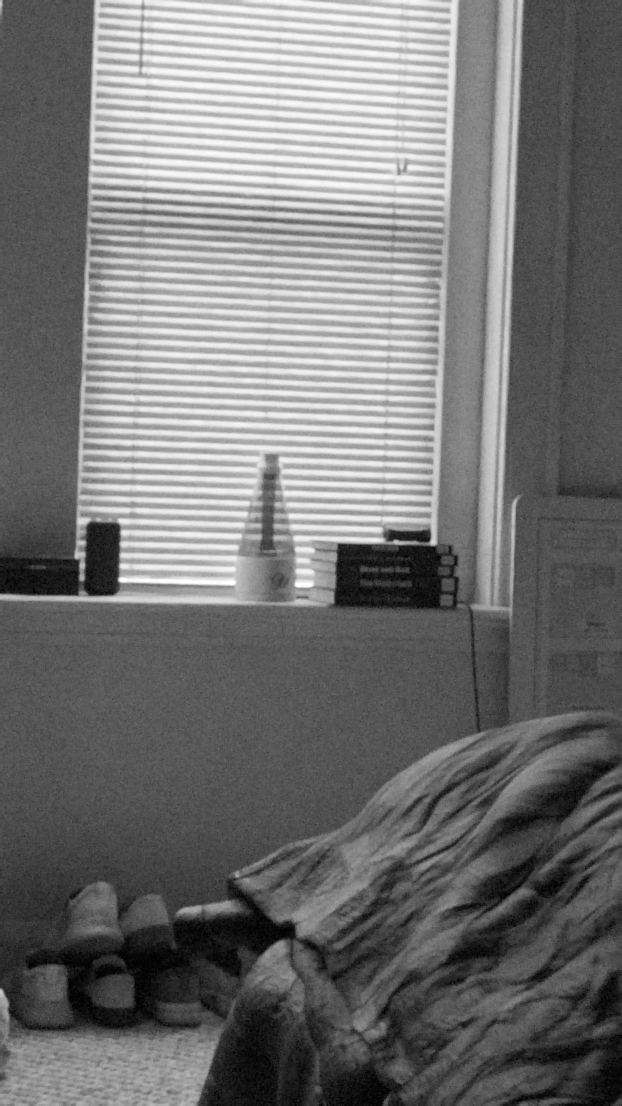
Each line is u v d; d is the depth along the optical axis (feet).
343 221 16.613
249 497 16.521
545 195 16.522
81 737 15.967
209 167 16.380
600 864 8.125
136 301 16.289
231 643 16.118
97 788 16.004
